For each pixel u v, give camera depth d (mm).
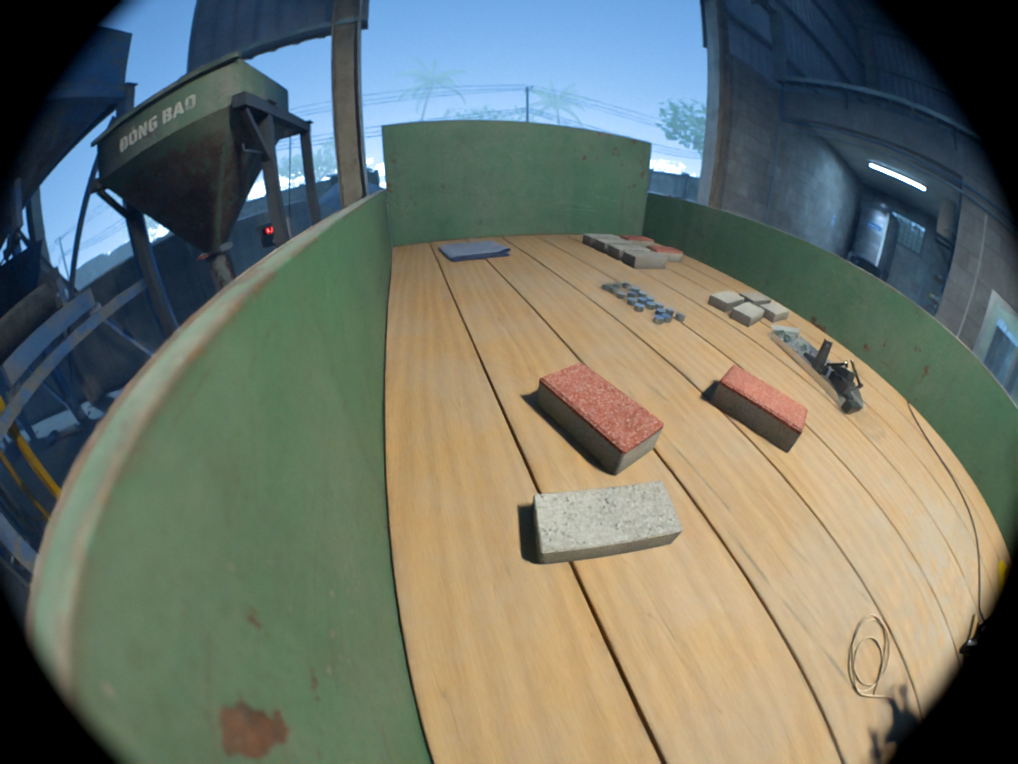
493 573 336
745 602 266
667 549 346
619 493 377
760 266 1195
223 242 1162
